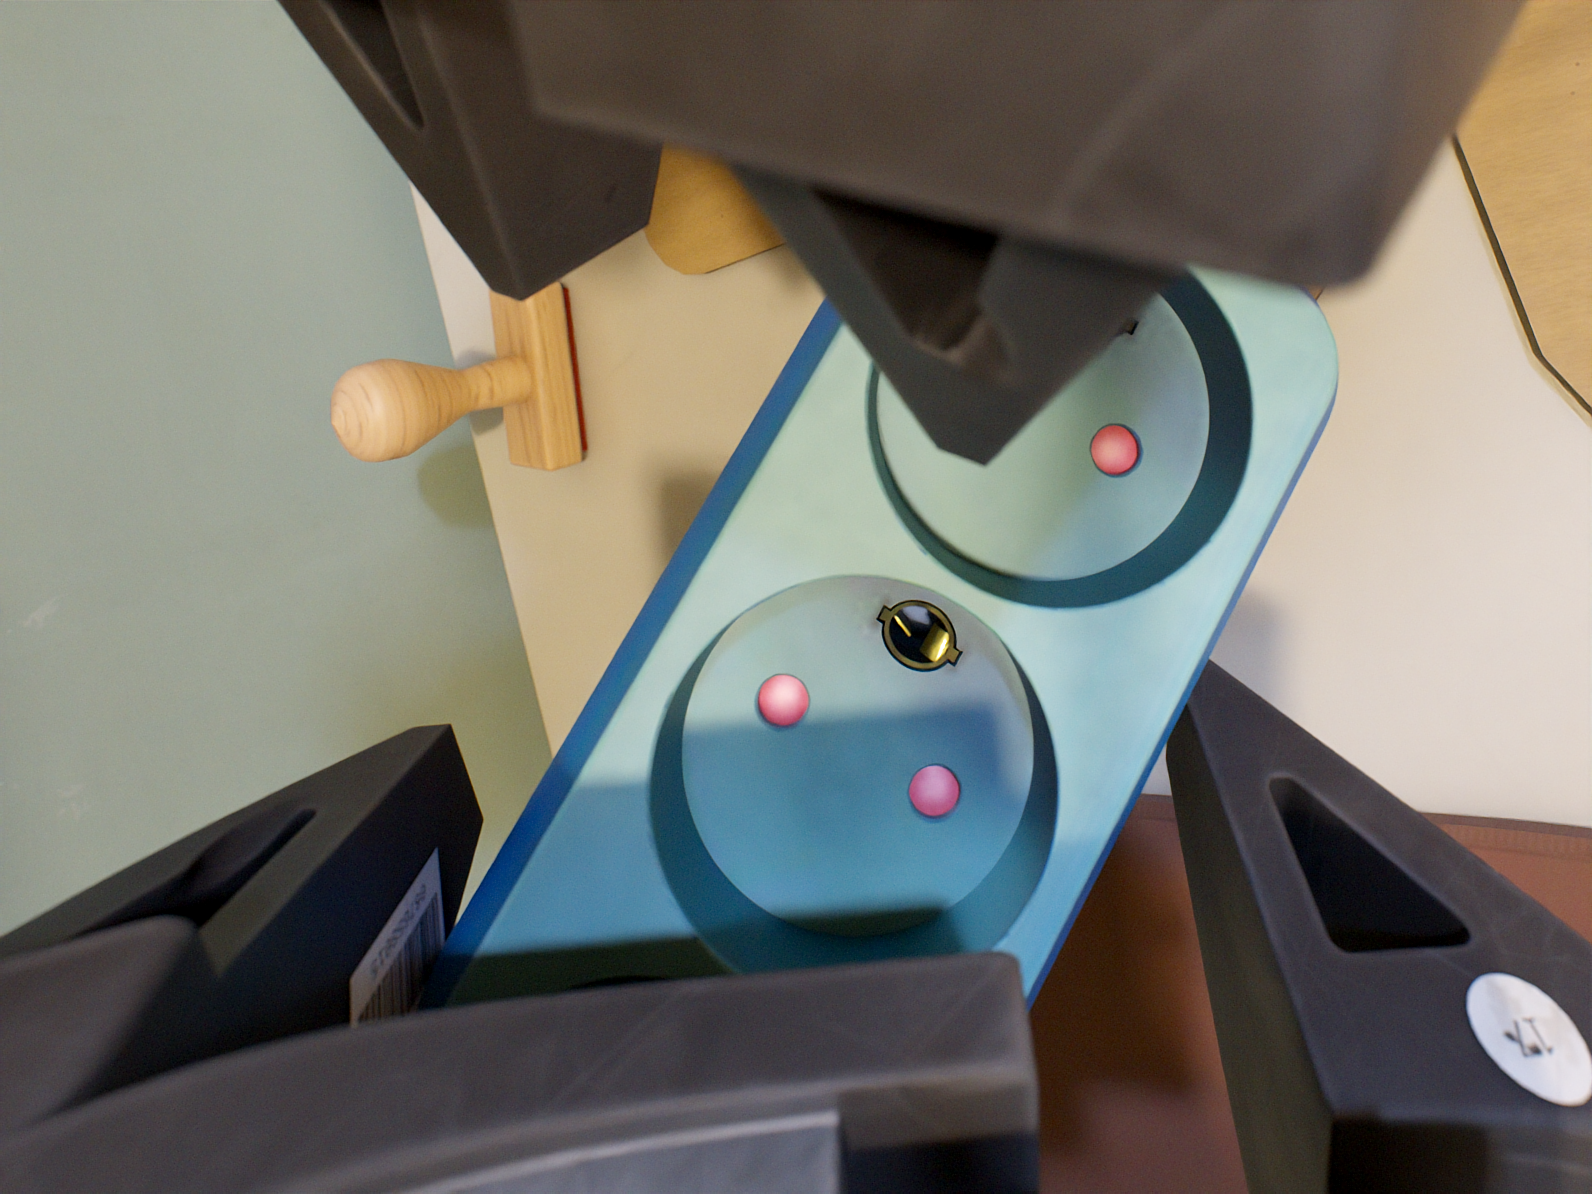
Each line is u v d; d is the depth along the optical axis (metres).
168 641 0.366
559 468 0.372
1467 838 0.211
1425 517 0.212
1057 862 0.112
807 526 0.115
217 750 0.369
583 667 0.401
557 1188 0.068
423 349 0.447
